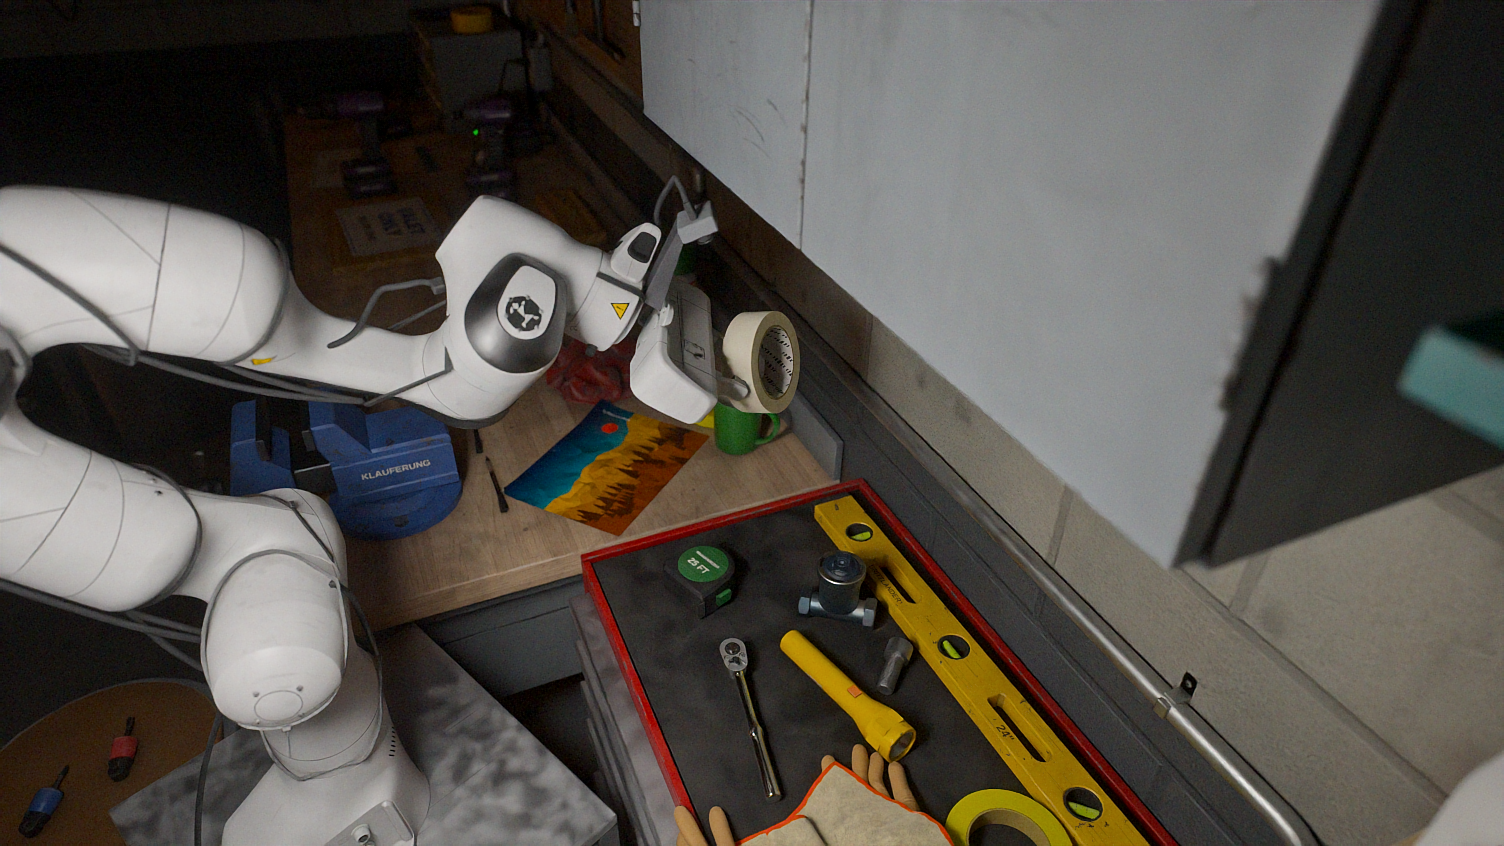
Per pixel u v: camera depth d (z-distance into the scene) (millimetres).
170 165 3005
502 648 1481
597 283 856
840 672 1038
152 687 1457
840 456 1416
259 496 868
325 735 876
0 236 600
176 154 2996
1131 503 427
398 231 2165
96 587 713
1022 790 955
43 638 2327
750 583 1196
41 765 1343
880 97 549
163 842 1001
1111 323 414
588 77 2345
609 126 2263
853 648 1108
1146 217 382
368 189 2375
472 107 2229
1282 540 438
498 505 1384
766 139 711
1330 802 731
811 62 618
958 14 466
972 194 487
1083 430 447
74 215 621
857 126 581
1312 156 311
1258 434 382
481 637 1451
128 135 2918
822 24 593
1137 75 371
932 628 1105
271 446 1262
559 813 1033
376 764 943
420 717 1136
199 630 826
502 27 2792
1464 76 312
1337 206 330
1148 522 420
